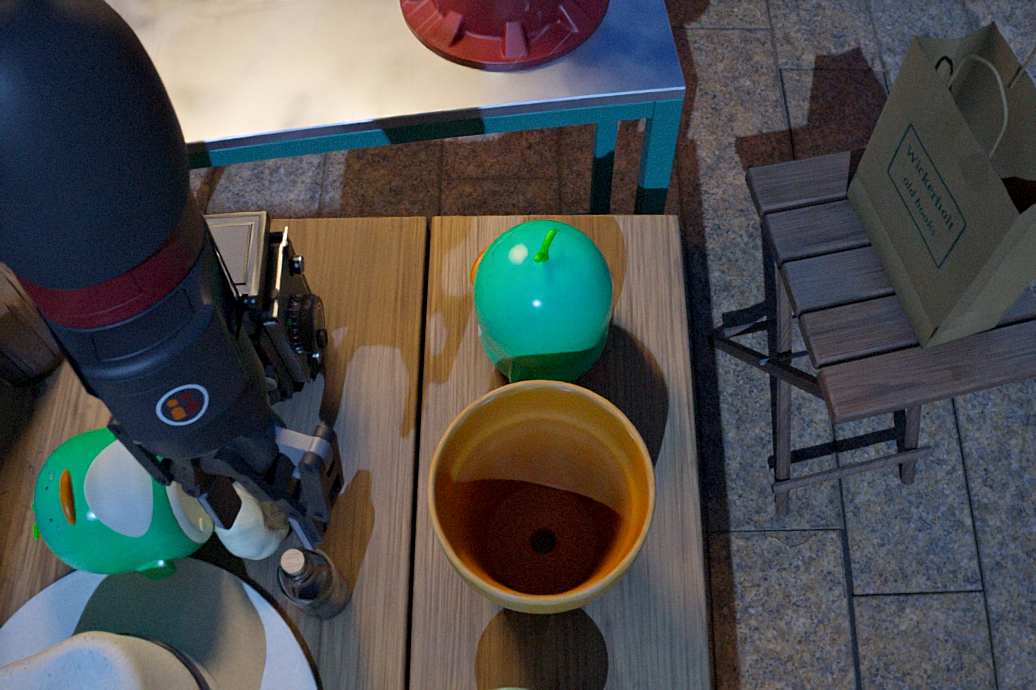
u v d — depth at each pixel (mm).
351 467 751
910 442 1455
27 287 386
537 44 912
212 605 703
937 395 1086
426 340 797
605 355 786
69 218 351
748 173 1223
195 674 640
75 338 398
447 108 894
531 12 897
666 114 930
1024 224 898
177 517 648
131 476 638
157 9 966
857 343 1115
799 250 1171
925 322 1089
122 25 355
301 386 781
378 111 895
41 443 765
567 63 914
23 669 570
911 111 1002
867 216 1164
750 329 1548
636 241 831
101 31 341
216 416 425
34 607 700
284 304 698
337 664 686
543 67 913
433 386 778
